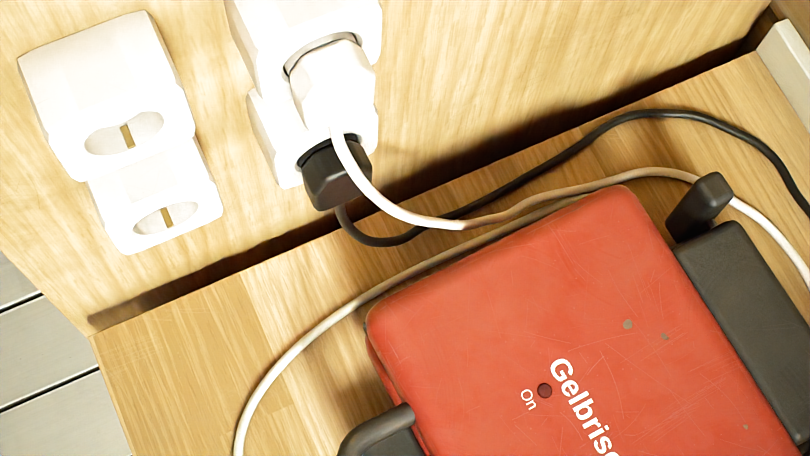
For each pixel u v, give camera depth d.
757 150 0.894
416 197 0.874
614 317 0.737
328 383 0.822
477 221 0.806
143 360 0.825
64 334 1.612
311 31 0.518
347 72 0.523
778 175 0.886
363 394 0.820
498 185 0.879
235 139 0.689
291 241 0.908
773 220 0.873
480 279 0.745
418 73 0.721
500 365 0.725
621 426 0.713
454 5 0.657
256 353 0.829
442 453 0.710
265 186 0.778
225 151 0.698
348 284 0.849
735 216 0.874
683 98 0.908
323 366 0.826
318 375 0.824
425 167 0.890
